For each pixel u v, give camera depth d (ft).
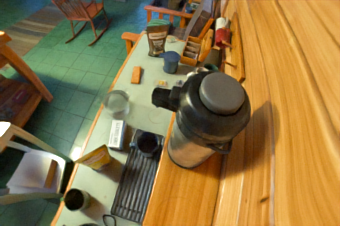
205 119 0.897
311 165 0.609
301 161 0.671
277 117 0.996
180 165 1.755
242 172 1.302
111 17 9.041
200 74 1.049
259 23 1.565
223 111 0.885
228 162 1.694
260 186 0.958
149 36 2.862
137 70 3.012
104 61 7.085
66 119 5.541
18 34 7.812
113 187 2.044
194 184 1.727
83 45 7.589
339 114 0.549
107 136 2.397
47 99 5.576
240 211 1.087
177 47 3.505
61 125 5.400
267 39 1.333
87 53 7.298
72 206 1.746
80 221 1.752
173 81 3.015
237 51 2.094
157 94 1.112
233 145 1.693
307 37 0.795
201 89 0.928
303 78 0.782
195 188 1.705
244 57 1.947
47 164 3.920
